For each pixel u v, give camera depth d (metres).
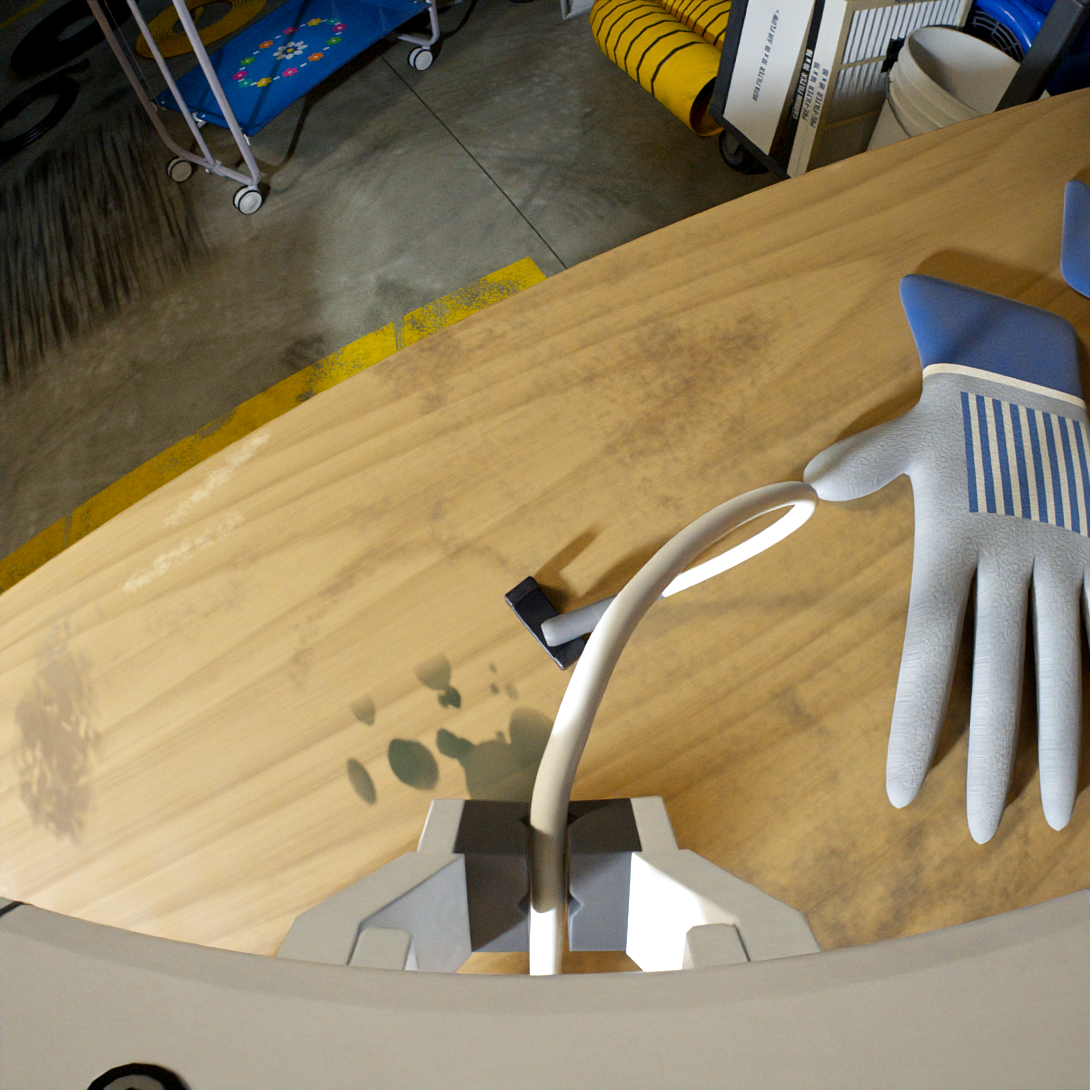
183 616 0.233
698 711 0.221
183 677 0.226
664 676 0.225
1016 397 0.244
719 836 0.207
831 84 0.974
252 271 1.354
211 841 0.207
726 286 0.277
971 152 0.315
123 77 1.689
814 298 0.275
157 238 1.407
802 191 0.298
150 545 0.243
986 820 0.194
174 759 0.216
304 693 0.224
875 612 0.231
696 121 1.488
